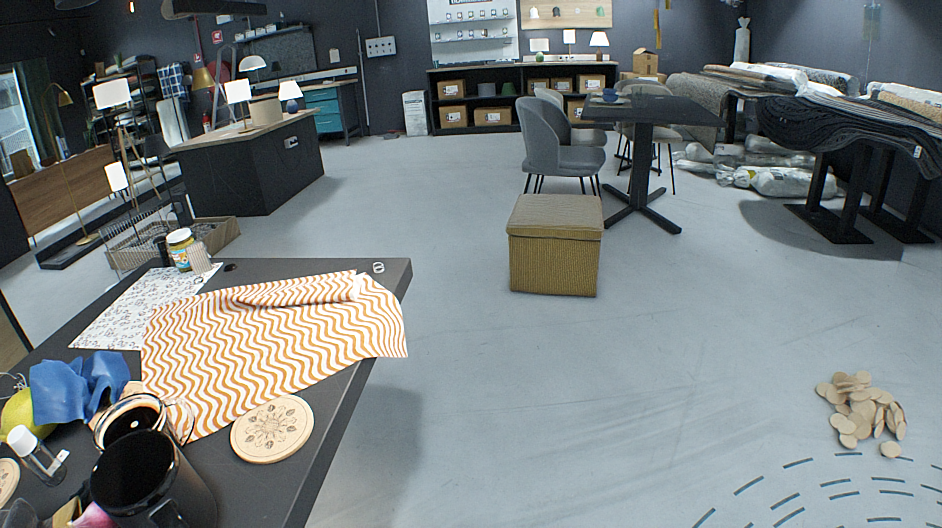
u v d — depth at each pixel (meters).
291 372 0.496
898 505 0.690
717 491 0.935
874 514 0.703
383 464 1.169
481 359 1.581
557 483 1.061
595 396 1.345
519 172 3.750
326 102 5.333
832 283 1.709
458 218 2.878
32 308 2.128
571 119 5.254
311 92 5.290
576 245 1.772
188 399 0.441
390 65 5.616
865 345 1.282
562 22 5.019
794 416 1.091
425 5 5.167
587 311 1.793
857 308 1.498
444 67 5.235
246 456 0.371
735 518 0.848
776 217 2.481
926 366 1.077
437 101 5.363
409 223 2.871
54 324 1.936
